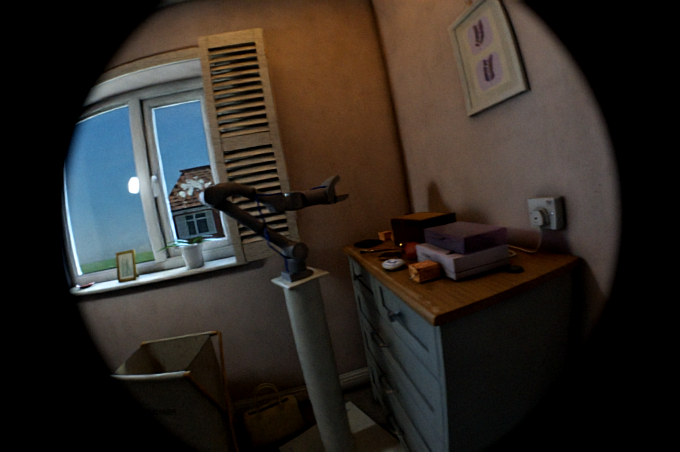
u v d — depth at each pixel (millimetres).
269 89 1104
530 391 561
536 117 621
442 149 1073
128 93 1275
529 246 729
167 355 1083
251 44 1097
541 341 555
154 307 1199
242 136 1095
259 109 1116
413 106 1222
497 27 645
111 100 1251
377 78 1408
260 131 1107
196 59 1176
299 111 1323
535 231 699
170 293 1216
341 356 1427
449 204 1104
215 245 1447
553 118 572
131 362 930
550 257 604
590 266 539
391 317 675
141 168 1317
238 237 1110
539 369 562
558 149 580
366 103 1400
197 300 1247
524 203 722
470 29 749
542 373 566
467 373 506
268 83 1101
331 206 1380
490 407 530
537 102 605
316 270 983
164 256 1365
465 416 514
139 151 1310
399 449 976
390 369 897
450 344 492
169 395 819
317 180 1358
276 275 1331
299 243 902
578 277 577
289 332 1357
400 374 788
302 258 893
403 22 1119
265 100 1103
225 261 1314
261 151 1117
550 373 576
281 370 1354
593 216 517
